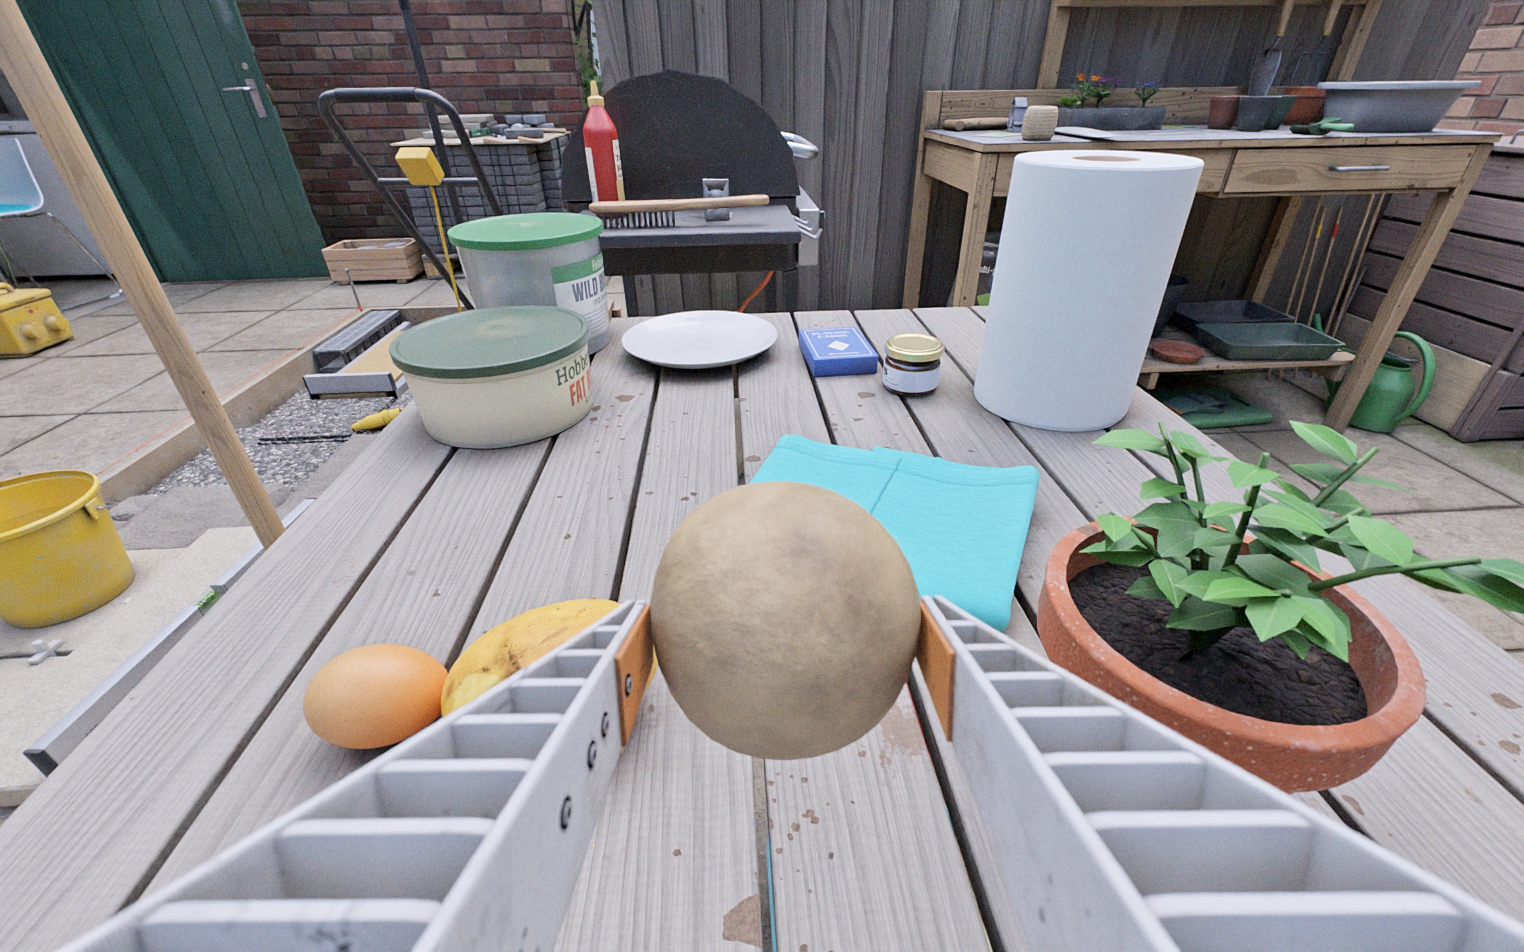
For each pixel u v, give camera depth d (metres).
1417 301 2.110
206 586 1.189
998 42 1.871
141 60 3.205
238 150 3.446
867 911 0.229
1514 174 1.821
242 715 0.304
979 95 1.878
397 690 0.271
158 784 0.274
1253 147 1.569
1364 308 2.267
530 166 3.528
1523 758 0.277
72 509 1.148
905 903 0.231
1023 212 0.488
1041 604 0.239
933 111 1.892
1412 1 1.889
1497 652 0.328
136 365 2.646
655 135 1.062
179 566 1.240
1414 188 1.633
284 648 0.340
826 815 0.259
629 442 0.531
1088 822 0.066
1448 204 1.645
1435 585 0.171
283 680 0.323
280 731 0.296
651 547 0.410
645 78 1.019
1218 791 0.074
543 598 0.370
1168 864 0.066
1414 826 0.252
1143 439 0.237
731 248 1.172
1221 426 2.061
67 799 0.268
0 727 0.930
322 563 0.400
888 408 0.581
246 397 2.110
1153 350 1.952
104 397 2.379
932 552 0.373
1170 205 0.448
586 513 0.444
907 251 2.172
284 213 3.625
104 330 3.044
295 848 0.067
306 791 0.270
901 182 2.051
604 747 0.102
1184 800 0.076
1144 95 1.772
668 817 0.259
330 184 4.267
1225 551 0.210
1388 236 2.174
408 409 0.590
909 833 0.252
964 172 1.639
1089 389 0.516
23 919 0.230
